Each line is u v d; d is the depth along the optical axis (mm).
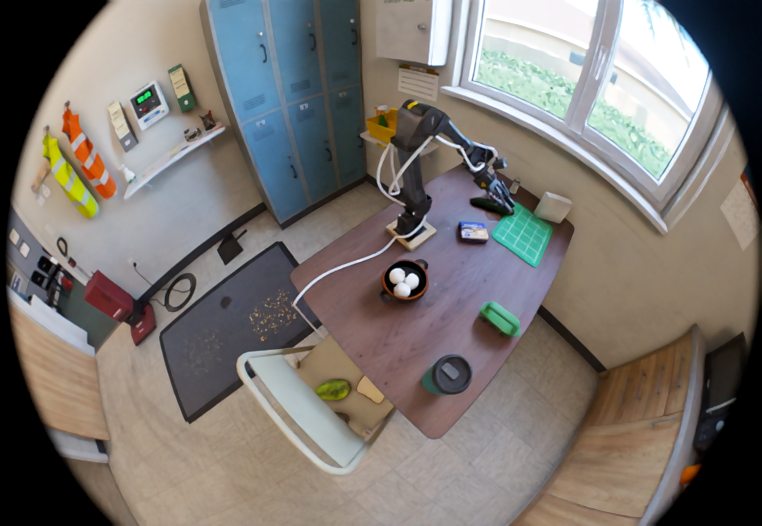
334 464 890
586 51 388
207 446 829
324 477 838
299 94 1108
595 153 639
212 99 981
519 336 585
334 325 614
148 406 862
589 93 489
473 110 943
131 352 1066
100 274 780
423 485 818
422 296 617
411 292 660
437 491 790
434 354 569
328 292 671
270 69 870
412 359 563
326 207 1936
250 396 1072
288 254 1650
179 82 696
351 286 683
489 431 975
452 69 854
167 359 1108
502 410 1038
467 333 599
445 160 1302
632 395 591
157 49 443
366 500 766
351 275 705
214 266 1589
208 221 1548
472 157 625
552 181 849
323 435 465
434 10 562
